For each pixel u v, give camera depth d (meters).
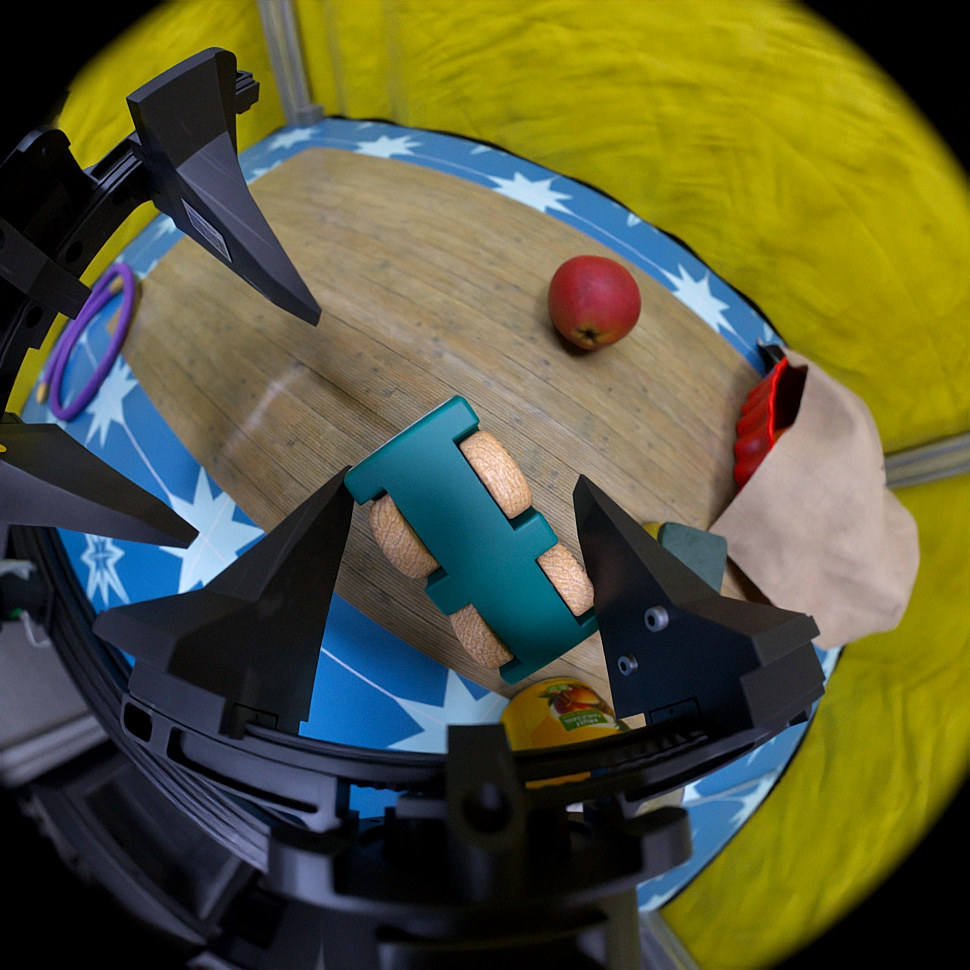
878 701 0.110
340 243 0.222
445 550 0.092
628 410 0.220
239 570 0.056
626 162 0.232
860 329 0.176
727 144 0.139
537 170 0.279
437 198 0.246
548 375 0.217
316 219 0.227
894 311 0.119
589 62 0.124
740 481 0.211
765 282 0.250
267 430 0.187
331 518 0.084
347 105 0.261
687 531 0.173
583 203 0.272
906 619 0.130
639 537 0.078
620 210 0.279
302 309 0.063
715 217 0.228
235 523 0.173
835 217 0.115
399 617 0.176
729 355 0.251
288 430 0.188
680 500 0.212
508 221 0.247
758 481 0.173
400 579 0.181
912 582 0.100
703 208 0.230
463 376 0.209
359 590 0.176
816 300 0.207
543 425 0.209
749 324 0.271
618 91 0.149
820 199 0.112
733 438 0.231
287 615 0.062
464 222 0.241
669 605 0.060
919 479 0.163
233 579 0.053
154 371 0.181
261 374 0.193
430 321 0.215
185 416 0.179
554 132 0.229
